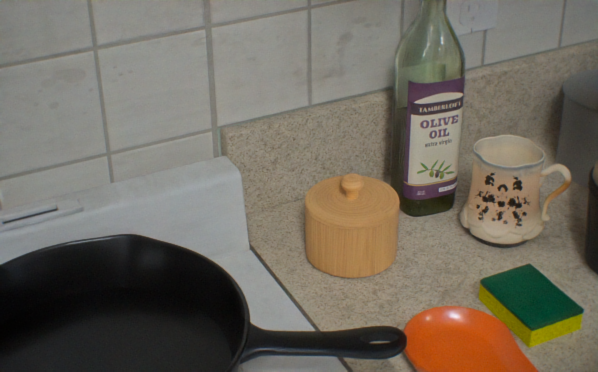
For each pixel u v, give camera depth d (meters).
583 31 1.180
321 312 0.910
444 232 1.021
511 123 1.170
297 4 0.986
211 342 0.847
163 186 0.943
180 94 0.973
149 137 0.980
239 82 0.997
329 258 0.946
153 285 0.910
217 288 0.866
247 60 0.990
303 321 0.899
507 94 1.146
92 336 0.857
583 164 1.082
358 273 0.948
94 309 0.889
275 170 1.045
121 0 0.901
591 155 1.071
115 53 0.922
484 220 0.981
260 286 0.945
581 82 1.088
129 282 0.915
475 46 1.115
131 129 0.966
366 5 1.024
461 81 0.977
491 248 0.995
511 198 0.961
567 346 0.864
